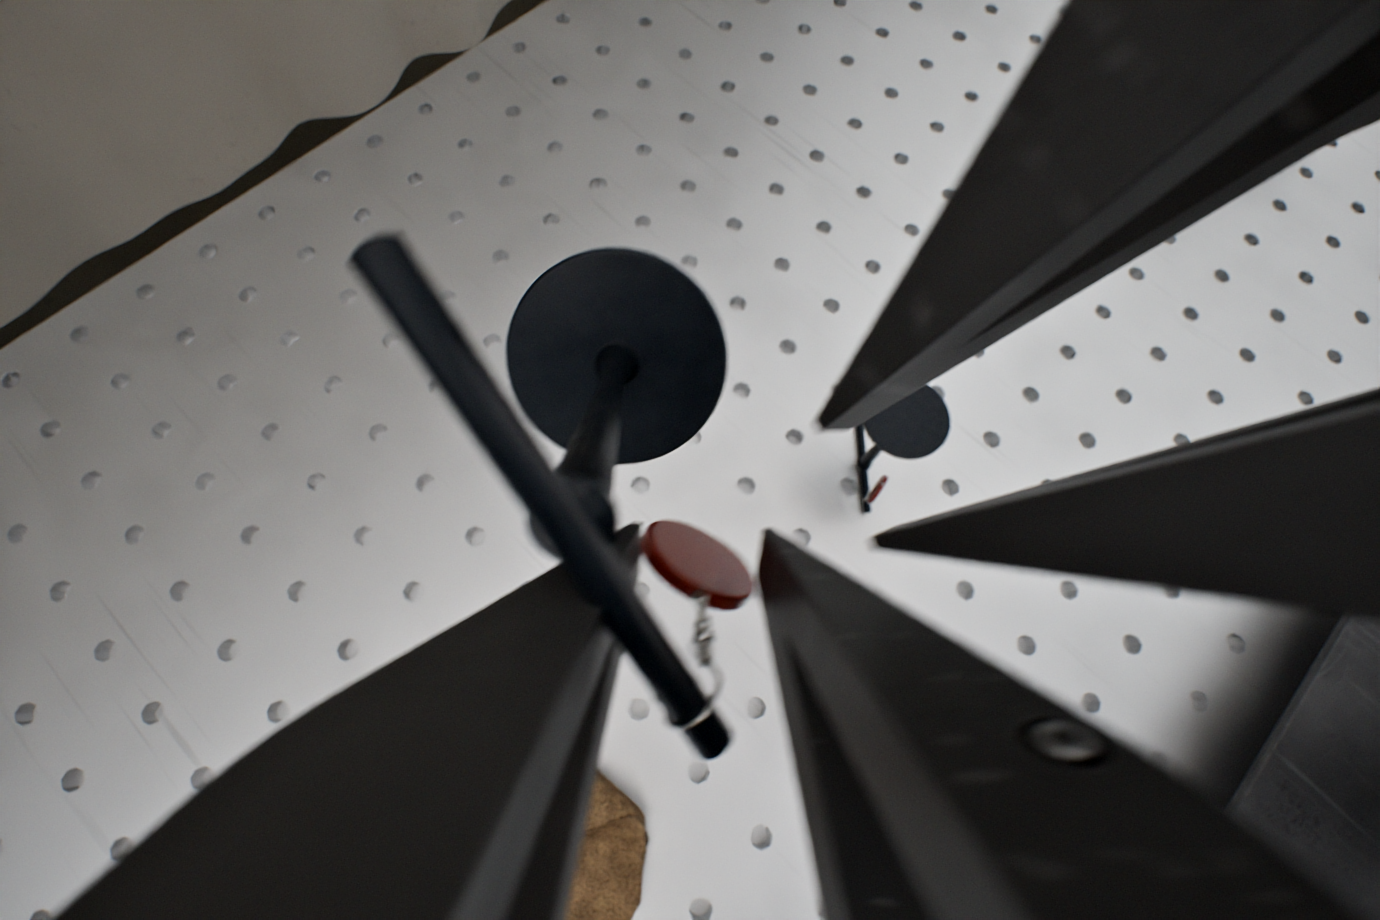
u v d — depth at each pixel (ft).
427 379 1.500
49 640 1.282
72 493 1.376
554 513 0.220
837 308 1.635
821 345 1.580
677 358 0.484
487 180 1.684
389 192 1.657
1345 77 0.193
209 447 1.423
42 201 1.396
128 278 1.542
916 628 0.226
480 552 1.381
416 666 0.186
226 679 1.277
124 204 1.513
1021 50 1.930
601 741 0.273
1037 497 0.194
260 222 1.609
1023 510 0.198
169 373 1.472
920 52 1.906
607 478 0.262
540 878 0.216
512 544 1.390
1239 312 1.674
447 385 0.204
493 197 1.668
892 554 1.425
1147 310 1.661
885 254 1.674
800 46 1.889
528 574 1.372
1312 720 1.210
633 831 1.197
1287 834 1.145
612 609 0.234
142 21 1.287
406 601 1.341
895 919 0.211
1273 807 1.158
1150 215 0.213
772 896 1.207
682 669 0.250
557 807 0.232
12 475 1.381
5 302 1.457
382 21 1.643
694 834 1.233
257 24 1.466
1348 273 1.731
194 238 1.586
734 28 1.898
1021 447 1.522
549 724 0.171
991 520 0.207
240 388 1.470
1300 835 1.145
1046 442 1.529
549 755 0.176
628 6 1.904
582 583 0.231
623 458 0.511
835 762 0.247
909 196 1.737
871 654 0.209
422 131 1.723
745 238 1.667
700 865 1.217
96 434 1.419
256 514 1.382
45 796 1.197
